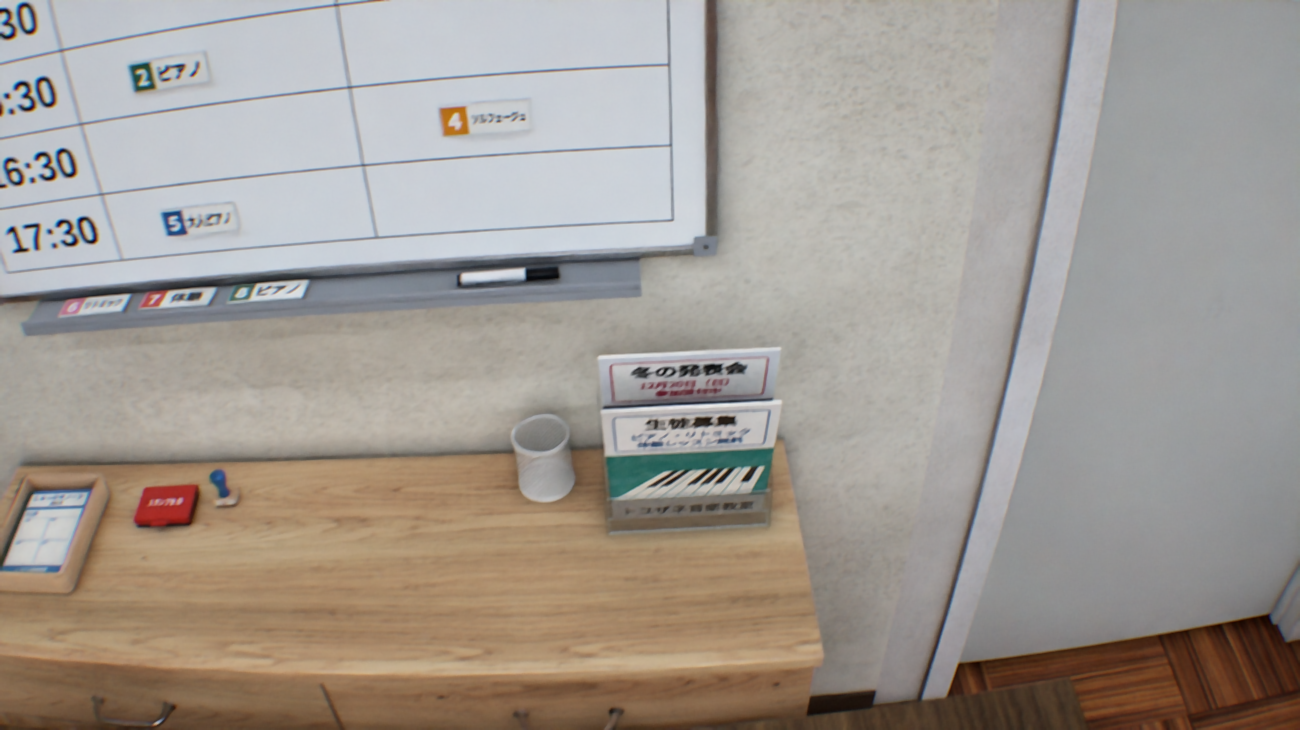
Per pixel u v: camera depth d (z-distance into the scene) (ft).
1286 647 6.875
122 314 4.255
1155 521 6.251
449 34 3.815
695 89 4.015
